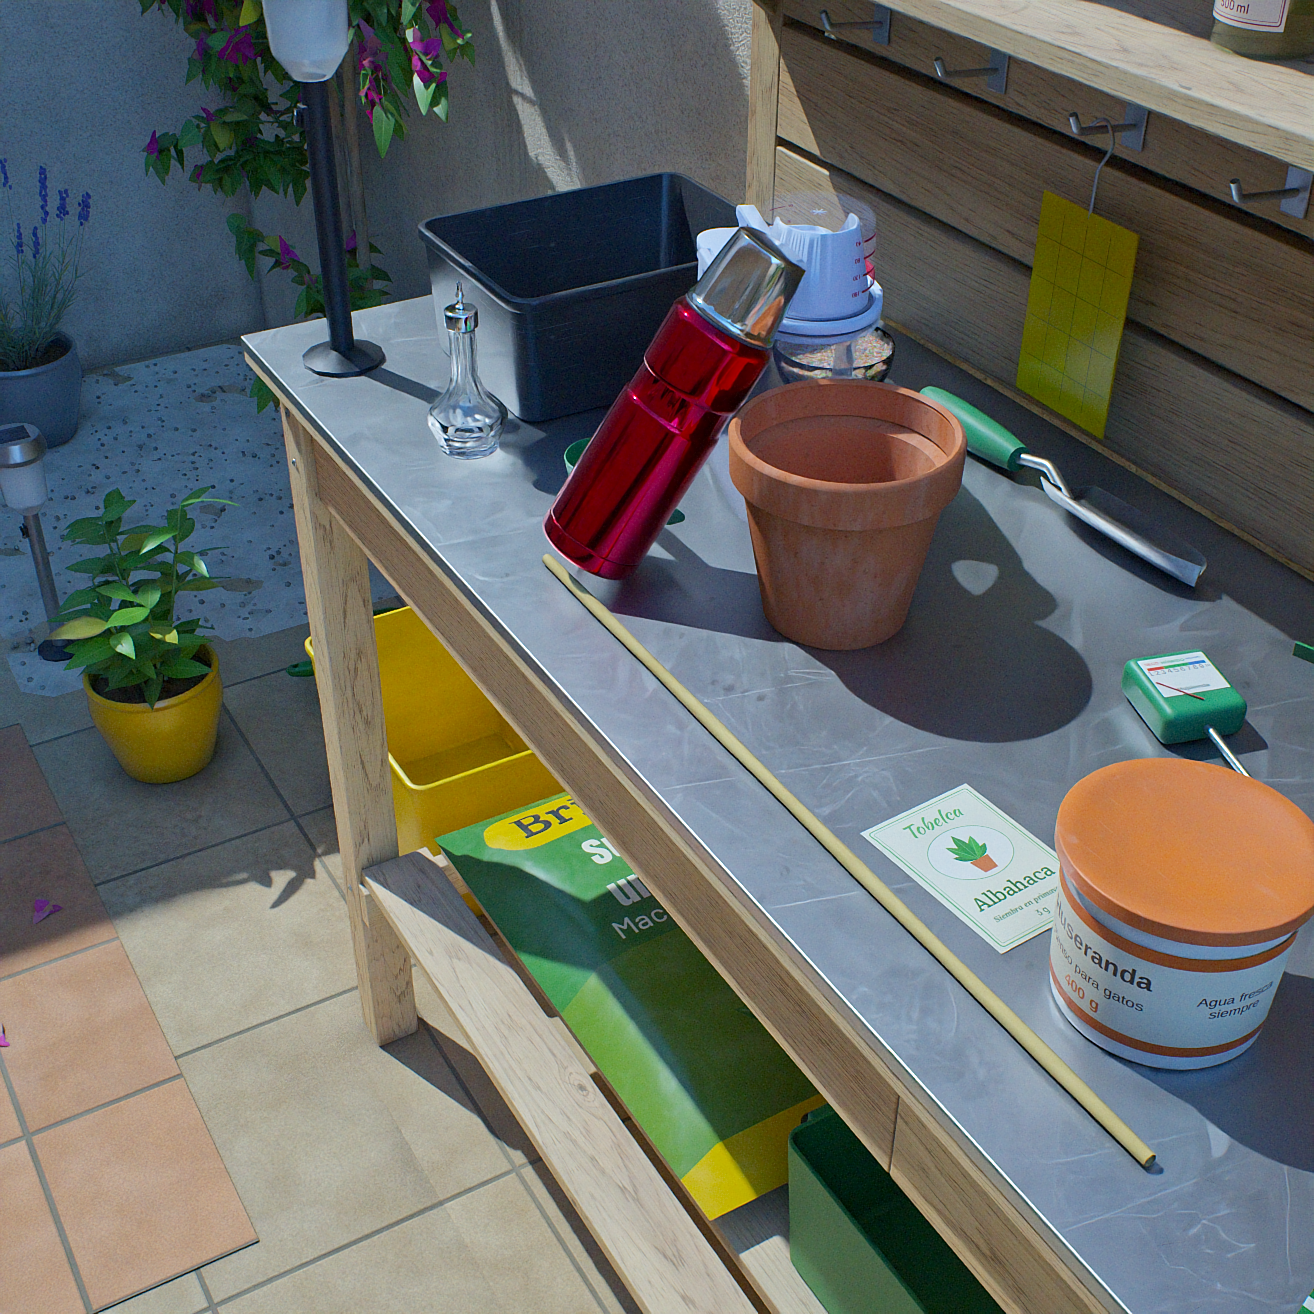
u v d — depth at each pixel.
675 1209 1.472
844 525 1.046
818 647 1.131
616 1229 1.455
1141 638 1.144
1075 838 0.824
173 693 2.305
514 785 2.050
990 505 1.286
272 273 3.400
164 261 3.377
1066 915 0.838
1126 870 0.809
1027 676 1.108
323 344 1.491
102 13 3.092
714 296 1.093
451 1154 1.850
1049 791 1.014
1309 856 0.815
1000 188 1.369
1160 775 0.867
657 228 1.571
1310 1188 0.784
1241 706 1.043
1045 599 1.182
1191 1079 0.836
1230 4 1.009
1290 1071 0.840
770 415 1.141
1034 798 1.009
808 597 1.103
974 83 1.360
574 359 1.371
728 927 1.052
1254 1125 0.813
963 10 1.109
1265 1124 0.814
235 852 2.244
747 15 1.720
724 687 1.097
